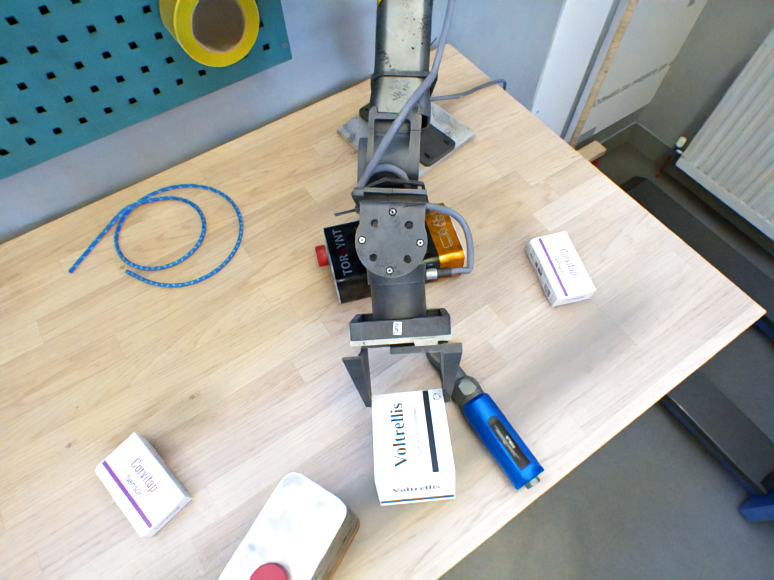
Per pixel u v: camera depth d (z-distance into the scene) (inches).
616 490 55.72
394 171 17.58
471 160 34.23
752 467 52.63
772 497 50.19
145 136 32.18
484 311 28.43
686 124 72.33
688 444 58.12
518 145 34.89
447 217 28.57
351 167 34.02
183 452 24.70
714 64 64.83
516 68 50.04
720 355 63.57
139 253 30.66
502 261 30.10
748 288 63.38
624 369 26.62
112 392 26.27
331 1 32.64
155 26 26.66
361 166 18.15
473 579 51.59
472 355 27.10
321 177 33.60
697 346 27.23
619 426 25.12
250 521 23.12
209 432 25.18
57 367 27.00
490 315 28.30
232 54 27.70
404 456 19.25
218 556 22.42
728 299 28.66
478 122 36.07
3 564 22.35
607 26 53.03
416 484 19.00
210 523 23.10
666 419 59.59
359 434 25.05
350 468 24.24
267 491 23.76
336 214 18.30
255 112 35.73
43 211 31.98
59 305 28.91
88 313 28.63
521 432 25.02
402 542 22.62
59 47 24.82
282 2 30.76
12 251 30.83
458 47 42.87
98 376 26.72
